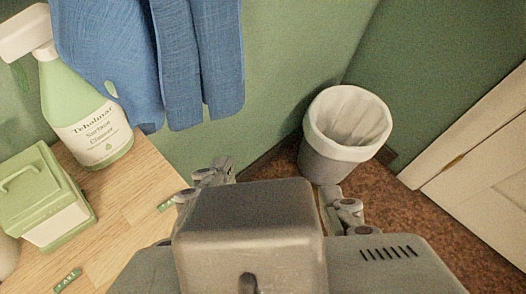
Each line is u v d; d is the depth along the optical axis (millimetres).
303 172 1452
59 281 507
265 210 82
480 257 1278
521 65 862
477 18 889
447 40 975
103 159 555
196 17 406
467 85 1004
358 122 1317
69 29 358
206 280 79
